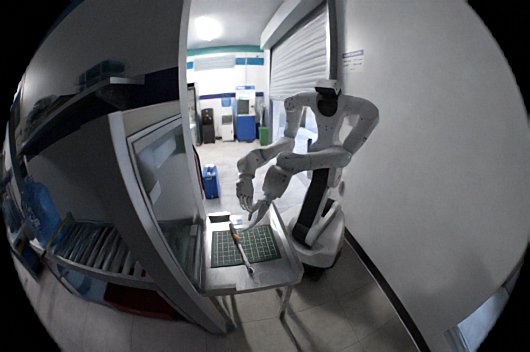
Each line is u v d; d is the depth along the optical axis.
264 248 0.712
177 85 0.548
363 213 1.264
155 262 0.331
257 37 3.095
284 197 2.193
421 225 0.699
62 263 0.319
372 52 0.830
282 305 0.725
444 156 0.528
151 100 0.543
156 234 0.331
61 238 0.438
